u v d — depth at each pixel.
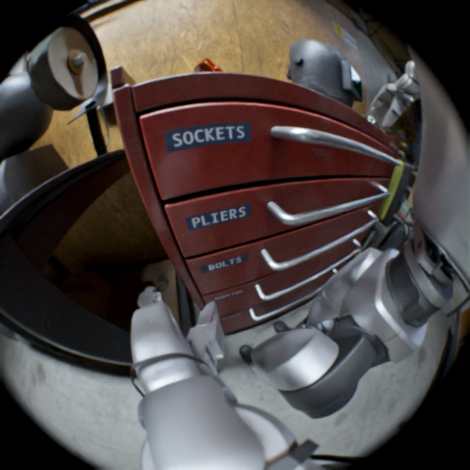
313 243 0.255
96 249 0.652
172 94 0.072
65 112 0.204
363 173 0.173
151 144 0.092
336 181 0.168
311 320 0.351
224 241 0.180
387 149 0.147
